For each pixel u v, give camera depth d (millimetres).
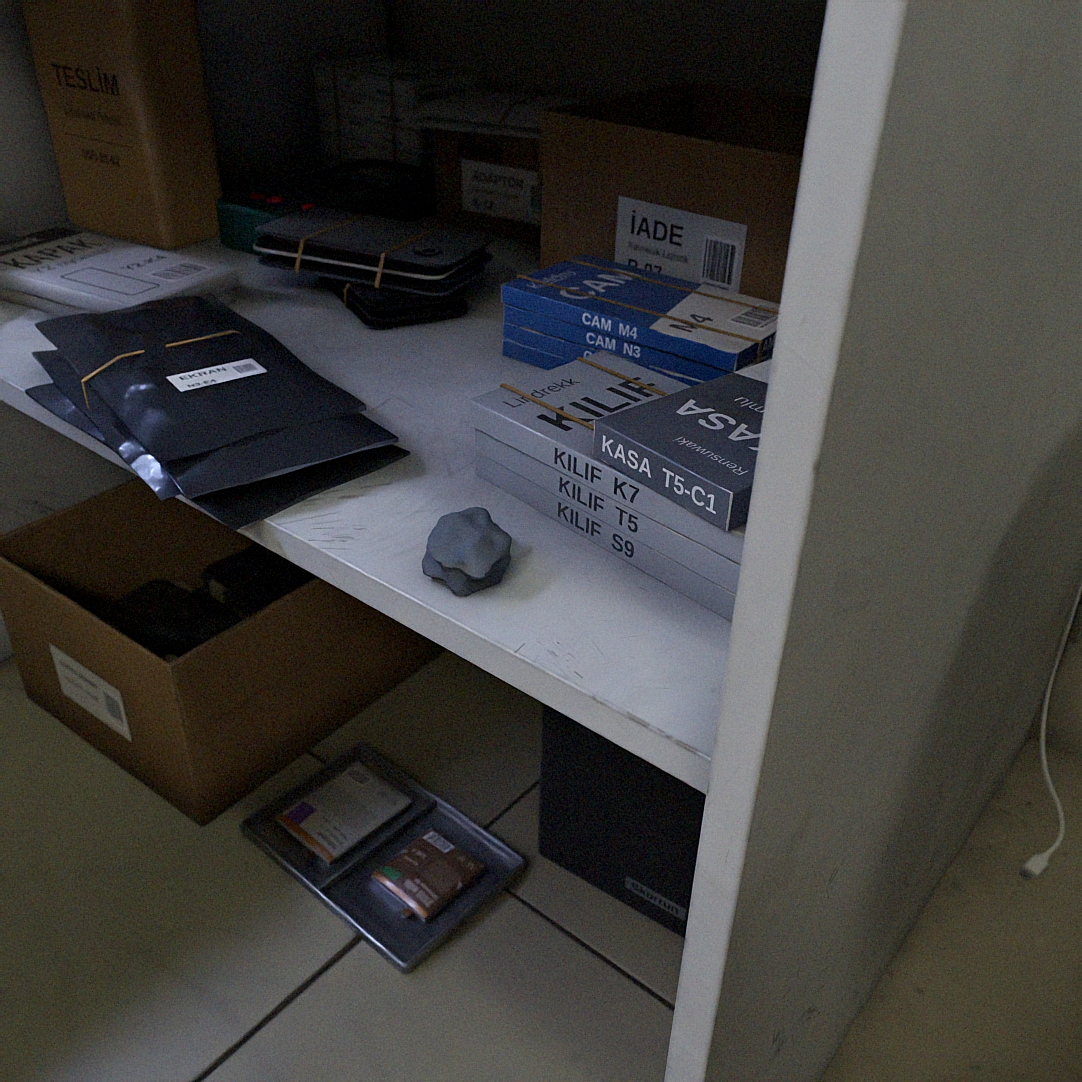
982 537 481
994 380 394
